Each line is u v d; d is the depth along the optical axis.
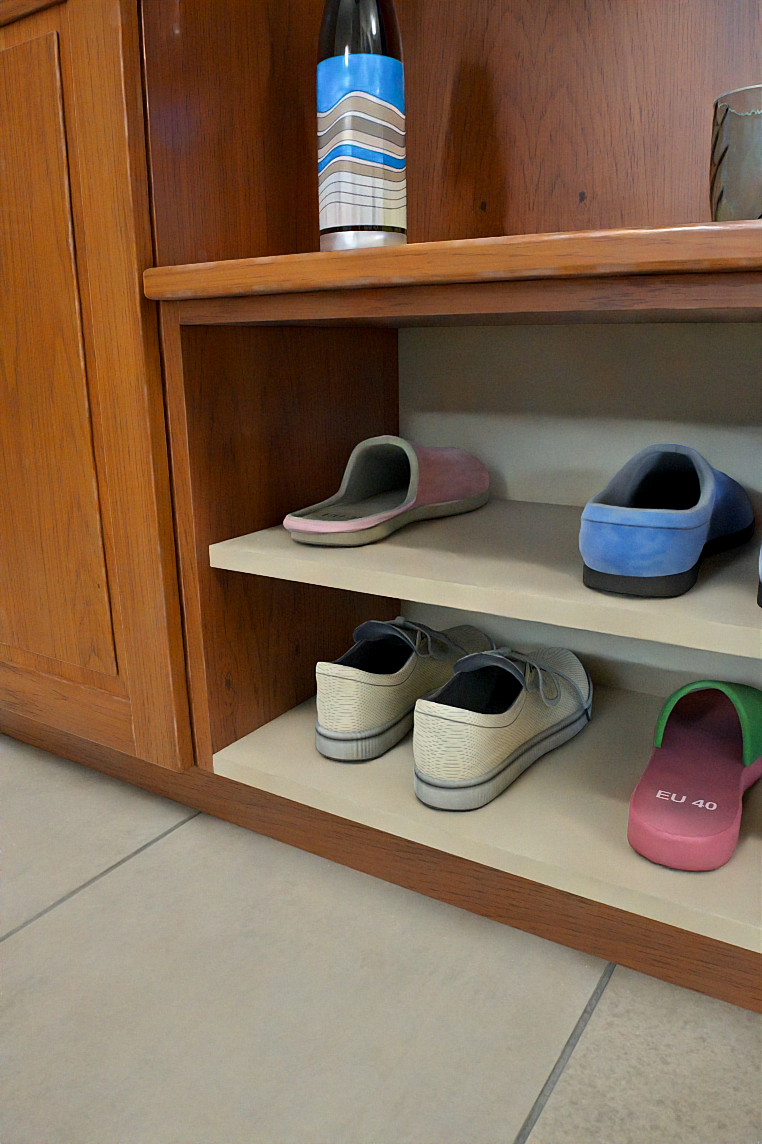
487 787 0.621
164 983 0.569
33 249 0.654
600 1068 0.495
